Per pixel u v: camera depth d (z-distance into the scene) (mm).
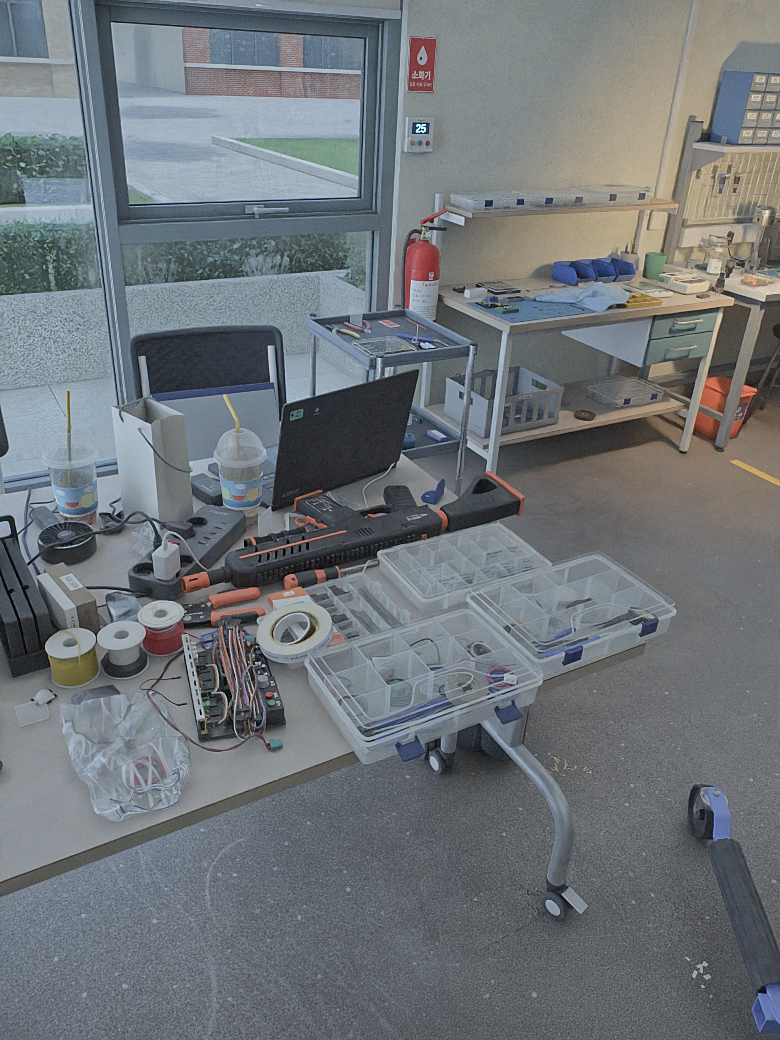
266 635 1294
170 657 1306
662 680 2431
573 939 1695
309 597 1404
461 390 3435
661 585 2881
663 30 3435
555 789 1653
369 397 1731
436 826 1929
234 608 1428
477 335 3683
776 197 4224
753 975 1542
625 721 2270
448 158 3218
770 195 4195
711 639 2619
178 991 1563
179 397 2358
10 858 972
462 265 3476
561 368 4029
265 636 1292
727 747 2201
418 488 1861
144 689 1202
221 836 1876
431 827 1926
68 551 1507
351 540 1547
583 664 1339
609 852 1888
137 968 1599
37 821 1020
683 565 3005
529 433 3452
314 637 1275
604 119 3492
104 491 1779
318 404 1636
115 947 1634
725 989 1617
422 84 3028
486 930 1703
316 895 1756
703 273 3832
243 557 1465
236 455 1582
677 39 3489
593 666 1349
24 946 1627
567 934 1704
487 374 3612
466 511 1682
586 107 3421
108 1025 1503
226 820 1915
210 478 1790
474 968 1631
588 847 1897
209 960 1619
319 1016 1535
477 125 3215
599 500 3427
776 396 4653
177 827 1045
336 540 1542
